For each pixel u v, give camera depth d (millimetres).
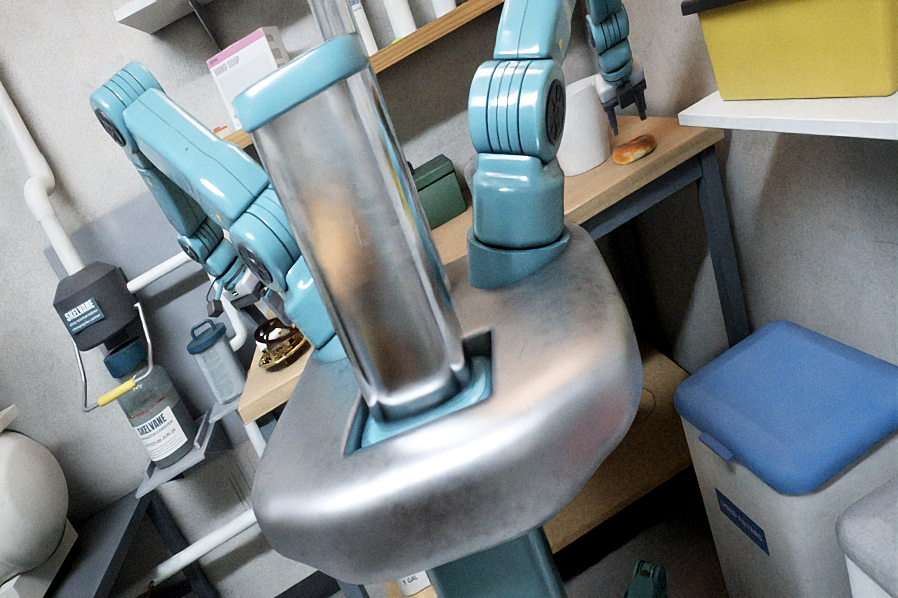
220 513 1843
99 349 1645
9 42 1430
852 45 655
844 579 969
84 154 1523
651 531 1621
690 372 1914
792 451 915
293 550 601
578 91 1422
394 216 540
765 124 774
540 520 543
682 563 1500
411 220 554
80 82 1484
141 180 1568
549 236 744
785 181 1156
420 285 561
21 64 1446
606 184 1228
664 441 1552
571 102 1303
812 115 703
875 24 620
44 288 1577
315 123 509
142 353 1529
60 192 1531
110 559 1439
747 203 1297
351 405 672
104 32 1470
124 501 1692
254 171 806
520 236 732
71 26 1451
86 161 1528
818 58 705
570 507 1514
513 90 693
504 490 521
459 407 593
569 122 1322
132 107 840
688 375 1724
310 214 538
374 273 553
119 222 1569
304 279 785
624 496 1462
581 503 1508
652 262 1881
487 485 520
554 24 713
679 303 1804
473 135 736
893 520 757
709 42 869
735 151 1270
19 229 1530
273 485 618
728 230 1319
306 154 519
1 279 1548
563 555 1691
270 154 525
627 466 1540
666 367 1801
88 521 1693
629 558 1583
